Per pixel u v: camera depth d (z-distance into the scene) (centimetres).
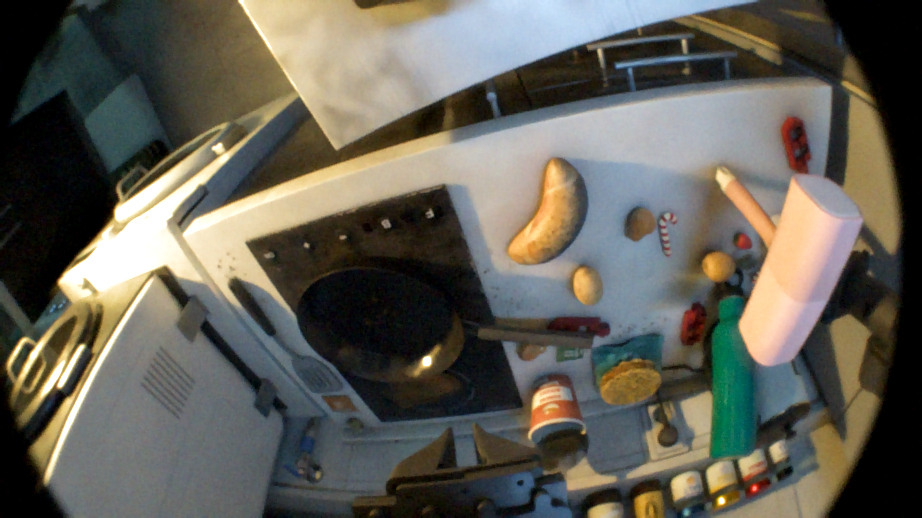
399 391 74.4
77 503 29.2
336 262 55.5
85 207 131.9
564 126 42.1
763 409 45.0
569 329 59.5
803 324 26.5
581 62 63.5
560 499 13.0
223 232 54.0
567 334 53.0
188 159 77.4
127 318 50.4
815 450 52.8
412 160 46.0
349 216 50.7
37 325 89.7
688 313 57.9
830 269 22.4
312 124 85.6
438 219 50.2
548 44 34.1
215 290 65.4
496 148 44.4
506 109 53.8
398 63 36.3
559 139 43.1
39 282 101.9
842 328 44.4
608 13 31.3
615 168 44.6
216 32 109.3
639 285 55.5
